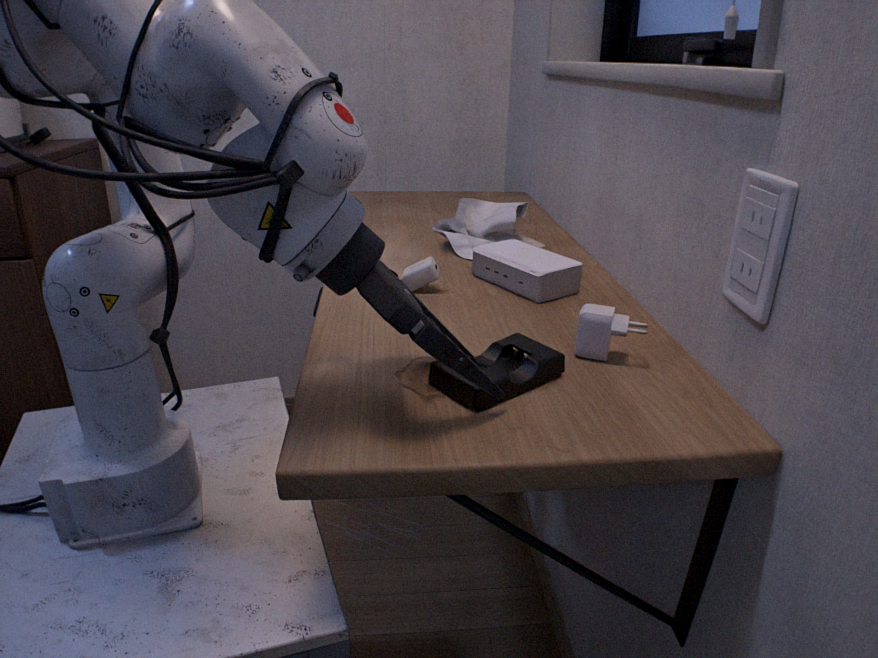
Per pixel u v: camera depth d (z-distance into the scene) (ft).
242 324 5.671
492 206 3.234
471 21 4.761
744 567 1.717
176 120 1.323
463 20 4.752
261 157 1.304
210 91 1.285
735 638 1.748
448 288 2.566
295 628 1.574
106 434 1.767
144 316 5.543
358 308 2.343
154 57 1.251
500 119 5.111
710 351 1.928
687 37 2.609
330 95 1.330
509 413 1.676
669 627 2.203
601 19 3.587
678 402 1.745
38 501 1.971
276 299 5.600
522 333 2.165
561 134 3.552
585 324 1.931
